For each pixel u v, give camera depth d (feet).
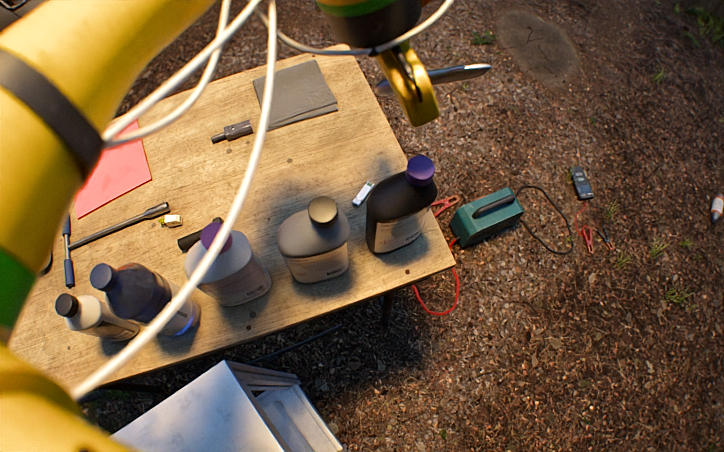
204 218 2.383
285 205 2.422
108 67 0.653
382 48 1.211
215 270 1.651
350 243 2.335
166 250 2.299
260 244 2.324
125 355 0.656
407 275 2.266
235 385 2.029
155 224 2.363
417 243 2.340
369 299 2.374
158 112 2.708
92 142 0.618
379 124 2.662
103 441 0.362
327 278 2.187
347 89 2.780
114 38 0.654
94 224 2.358
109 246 2.301
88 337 2.074
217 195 2.444
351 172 2.515
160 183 2.476
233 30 0.884
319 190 2.464
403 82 1.259
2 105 0.452
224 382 2.033
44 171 0.531
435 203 5.367
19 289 0.520
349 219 2.392
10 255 0.508
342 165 2.534
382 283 2.247
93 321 1.670
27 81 0.482
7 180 0.462
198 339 2.103
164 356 2.058
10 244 0.478
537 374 4.569
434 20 1.115
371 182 2.490
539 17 7.122
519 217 5.012
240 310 2.173
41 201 0.535
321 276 2.123
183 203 2.421
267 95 0.959
